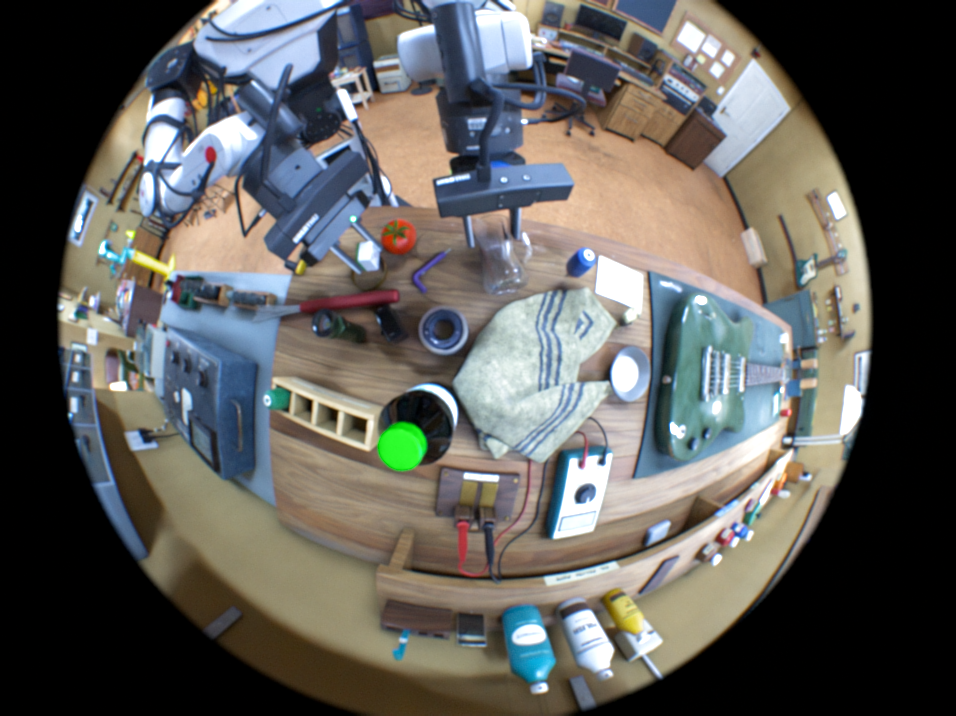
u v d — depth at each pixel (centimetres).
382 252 37.0
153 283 138.6
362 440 27.2
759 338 32.9
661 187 149.8
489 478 29.2
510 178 17.2
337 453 30.9
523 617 12.1
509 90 14.0
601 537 27.2
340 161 16.9
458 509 26.9
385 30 103.4
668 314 34.2
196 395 24.5
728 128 88.6
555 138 155.4
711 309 30.0
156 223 116.2
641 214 141.9
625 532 27.0
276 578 12.7
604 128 158.8
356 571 23.1
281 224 15.9
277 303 39.7
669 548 14.9
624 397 30.6
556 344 31.1
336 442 31.3
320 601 12.7
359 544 27.3
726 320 29.5
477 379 27.5
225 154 10.5
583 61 80.7
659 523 26.5
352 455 31.0
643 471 29.0
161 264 120.5
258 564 13.2
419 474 30.6
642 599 11.6
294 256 134.8
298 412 27.9
